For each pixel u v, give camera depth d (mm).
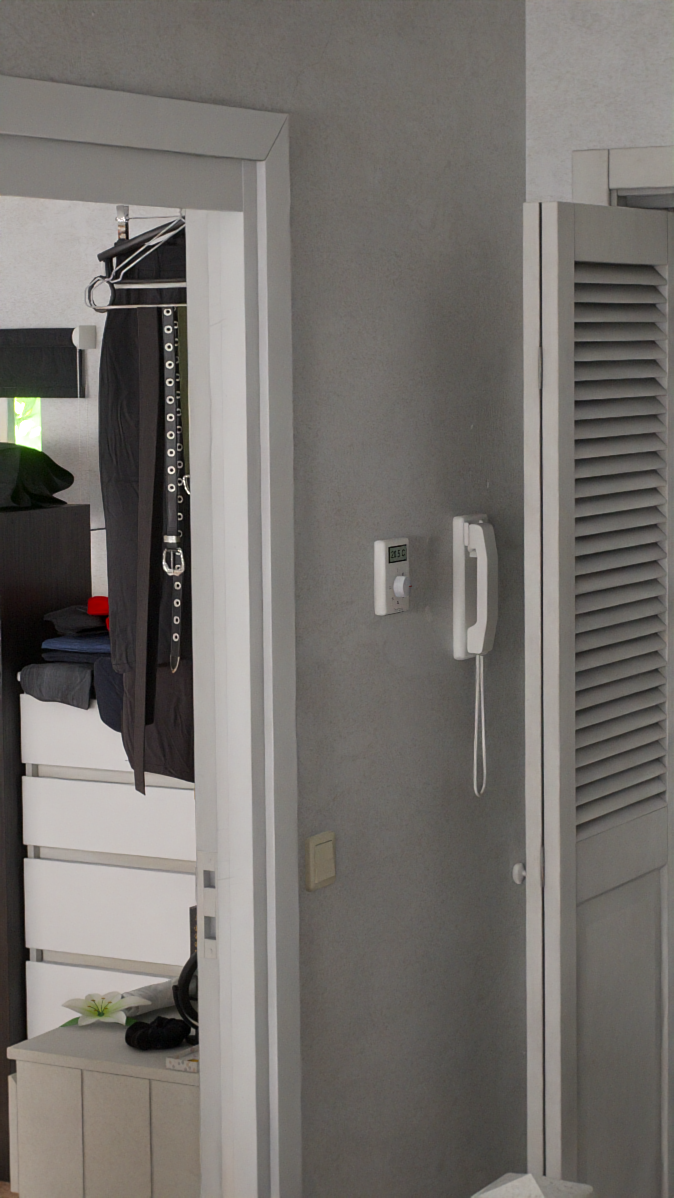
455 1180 4439
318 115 3904
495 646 4504
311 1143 3996
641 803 4467
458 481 4357
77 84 3359
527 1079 4218
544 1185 2398
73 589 5926
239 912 3830
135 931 5658
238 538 3776
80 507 5939
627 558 4358
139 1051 4170
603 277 4229
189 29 3586
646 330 4405
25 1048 4196
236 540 3778
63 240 6089
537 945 4189
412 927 4267
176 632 4462
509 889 4588
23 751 5758
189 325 3816
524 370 4112
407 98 4150
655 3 4406
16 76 3220
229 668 3803
